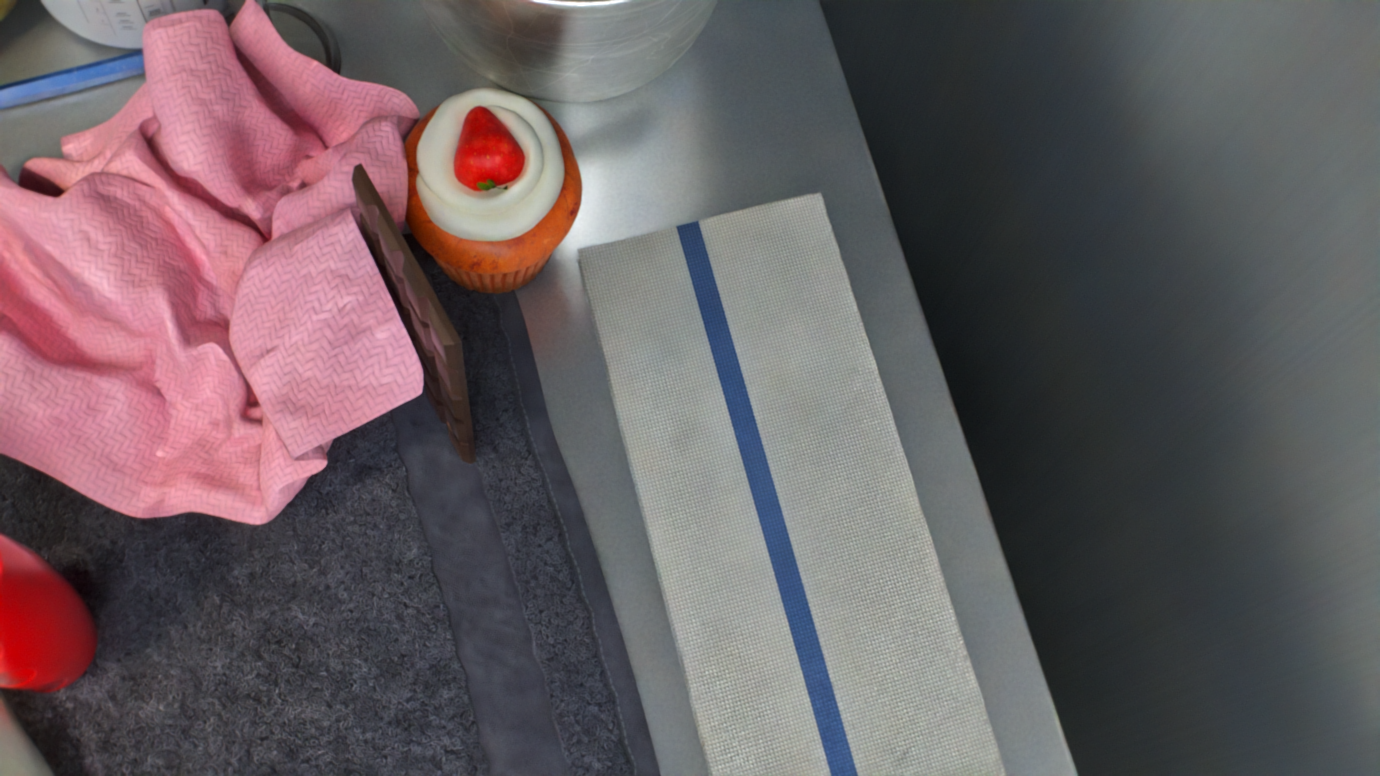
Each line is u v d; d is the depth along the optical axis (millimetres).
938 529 572
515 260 537
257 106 547
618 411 571
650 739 529
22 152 586
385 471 553
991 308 716
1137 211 558
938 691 540
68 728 509
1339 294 449
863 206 618
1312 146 447
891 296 605
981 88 674
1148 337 570
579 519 554
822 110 632
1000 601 565
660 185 611
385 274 507
